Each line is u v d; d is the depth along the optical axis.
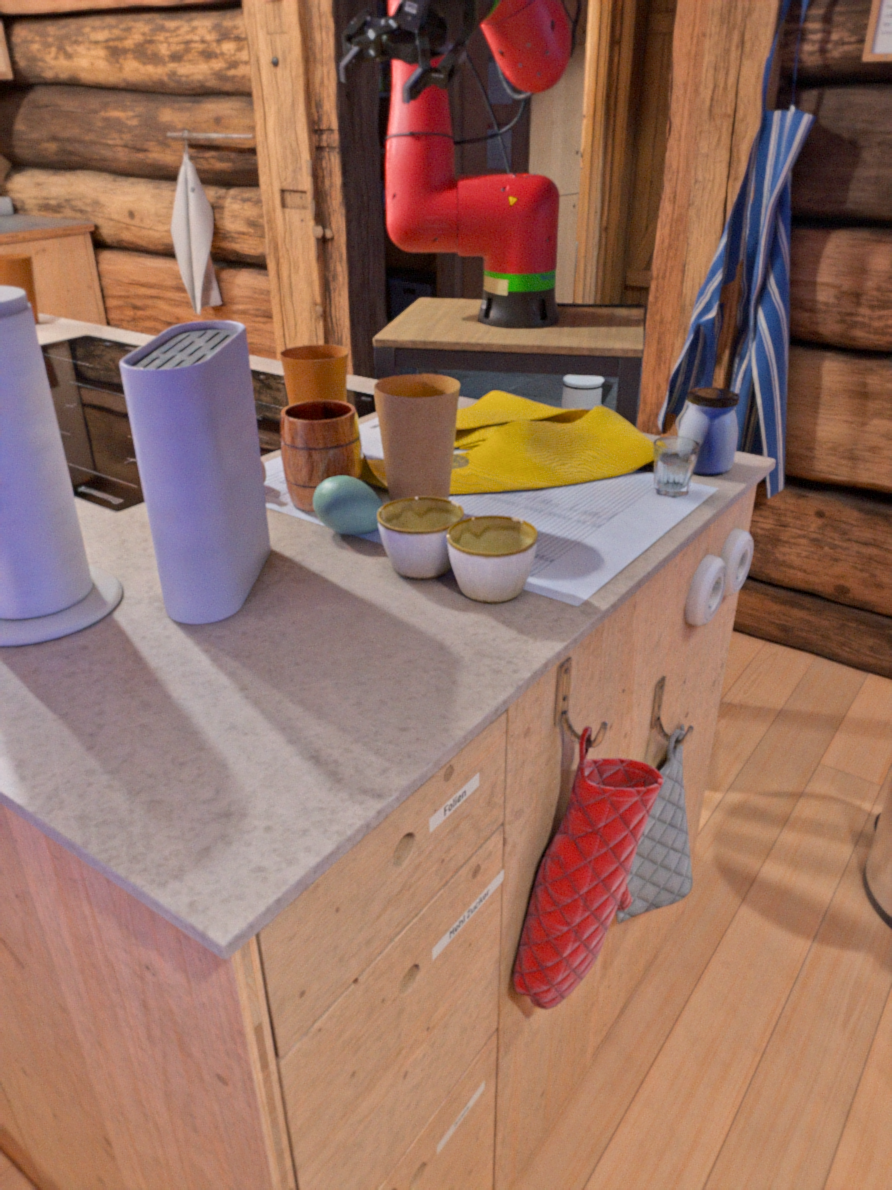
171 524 0.745
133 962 0.624
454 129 4.756
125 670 0.729
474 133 4.773
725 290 2.124
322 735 0.653
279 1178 0.642
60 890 0.653
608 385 3.806
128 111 3.151
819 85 1.983
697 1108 1.344
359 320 2.915
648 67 5.840
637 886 1.128
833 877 1.740
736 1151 1.289
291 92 2.621
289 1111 0.627
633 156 6.089
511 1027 0.964
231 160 2.962
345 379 1.110
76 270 3.473
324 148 2.678
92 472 1.120
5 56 3.334
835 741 2.108
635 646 0.950
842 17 1.829
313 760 0.628
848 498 2.233
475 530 0.851
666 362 2.313
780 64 1.923
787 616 2.425
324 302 2.889
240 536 0.806
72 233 3.419
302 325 2.961
